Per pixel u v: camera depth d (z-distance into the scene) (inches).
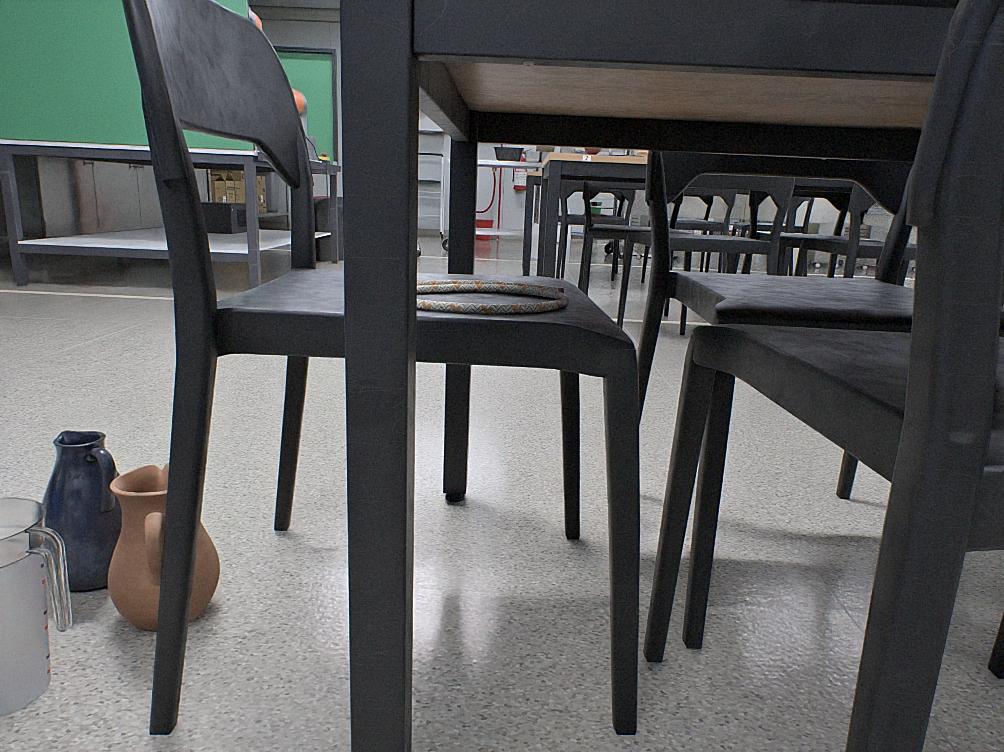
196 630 36.05
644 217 272.93
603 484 56.86
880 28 17.11
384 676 21.72
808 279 48.05
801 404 21.89
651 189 47.70
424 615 38.20
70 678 32.20
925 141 12.31
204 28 32.76
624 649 29.11
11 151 136.94
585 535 48.11
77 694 31.23
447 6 17.15
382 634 21.35
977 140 11.70
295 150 40.38
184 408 26.23
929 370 13.16
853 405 19.00
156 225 228.64
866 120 41.78
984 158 11.78
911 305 37.80
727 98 35.63
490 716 31.02
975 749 30.37
